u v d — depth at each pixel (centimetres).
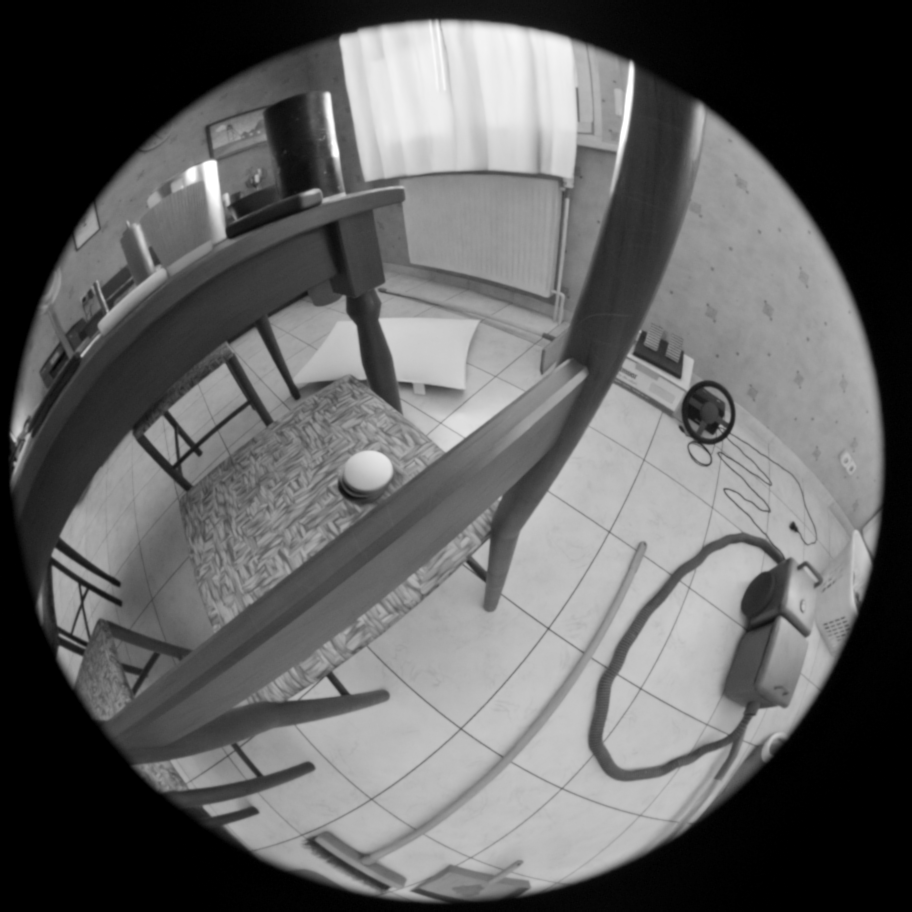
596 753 40.3
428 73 50.6
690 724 38.8
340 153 133.8
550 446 16.2
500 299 160.0
